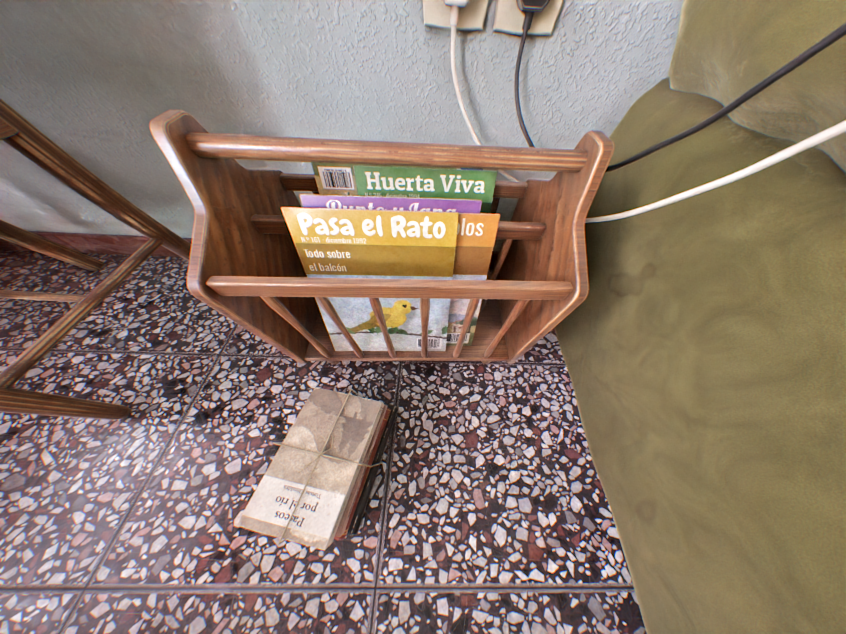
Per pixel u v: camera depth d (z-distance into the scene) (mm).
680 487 245
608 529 402
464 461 448
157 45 338
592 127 416
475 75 360
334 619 335
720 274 220
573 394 528
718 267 222
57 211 584
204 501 399
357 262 339
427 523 396
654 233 288
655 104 301
